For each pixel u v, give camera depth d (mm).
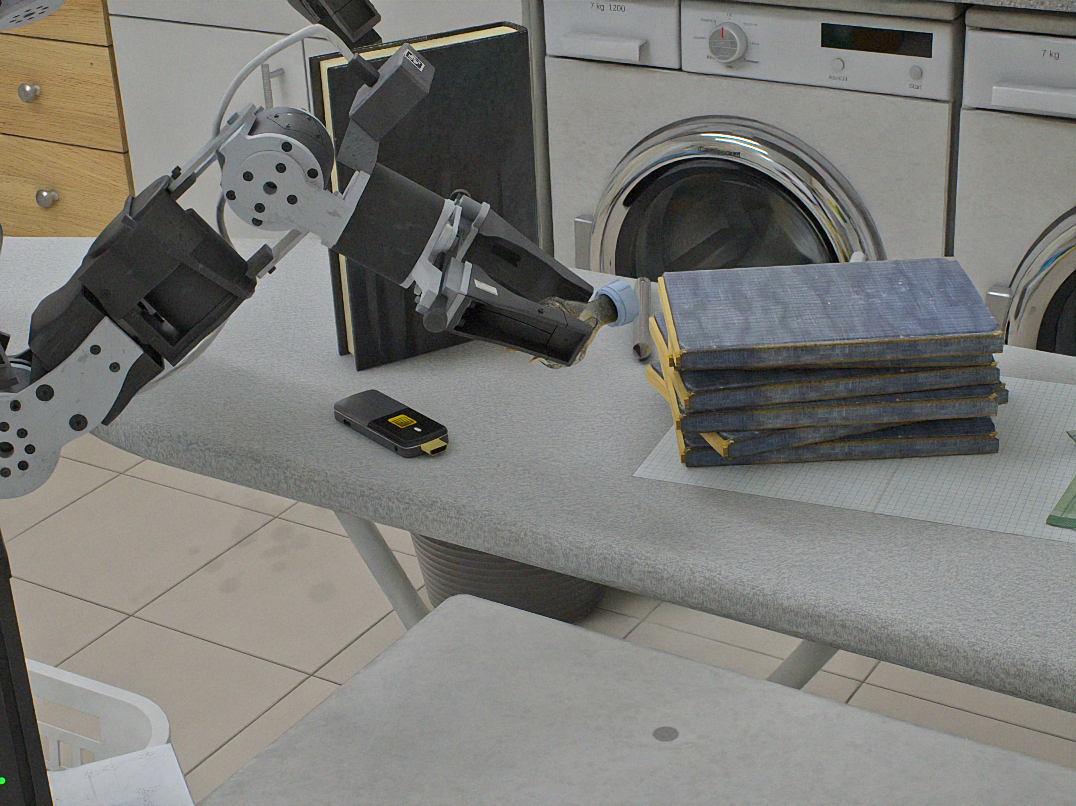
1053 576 1016
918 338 1107
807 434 1137
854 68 2398
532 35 2634
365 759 946
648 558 1060
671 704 976
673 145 2539
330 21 1347
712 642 2586
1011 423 1185
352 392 1279
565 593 2590
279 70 2869
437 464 1174
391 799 915
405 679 1010
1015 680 955
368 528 1398
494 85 1284
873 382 1130
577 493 1130
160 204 1028
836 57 2405
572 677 1003
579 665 1013
